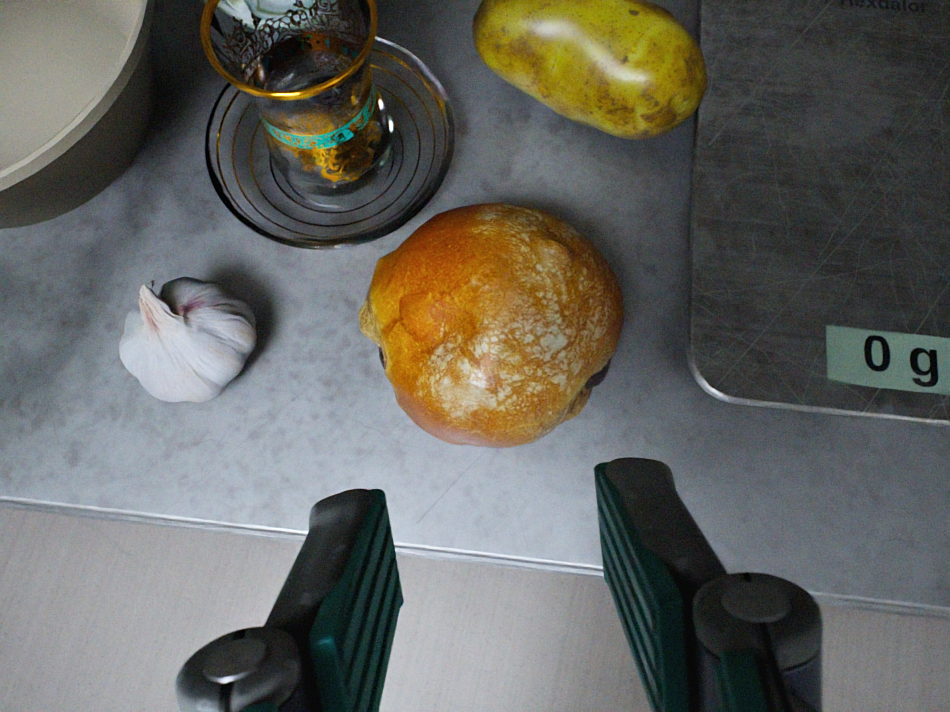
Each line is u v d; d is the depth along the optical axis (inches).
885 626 47.25
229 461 12.16
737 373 11.83
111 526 49.23
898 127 13.12
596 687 46.28
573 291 10.67
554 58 12.56
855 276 12.31
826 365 11.87
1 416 12.40
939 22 13.77
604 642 47.04
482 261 10.53
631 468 5.16
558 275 10.64
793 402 11.69
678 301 12.94
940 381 11.77
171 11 14.76
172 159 13.79
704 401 12.42
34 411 12.42
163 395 11.38
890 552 11.71
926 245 12.46
